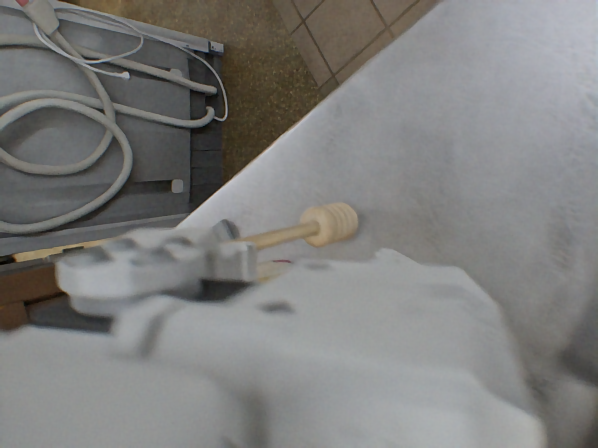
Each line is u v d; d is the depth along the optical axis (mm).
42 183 1136
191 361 51
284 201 266
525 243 192
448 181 209
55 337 63
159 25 1758
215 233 98
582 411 187
